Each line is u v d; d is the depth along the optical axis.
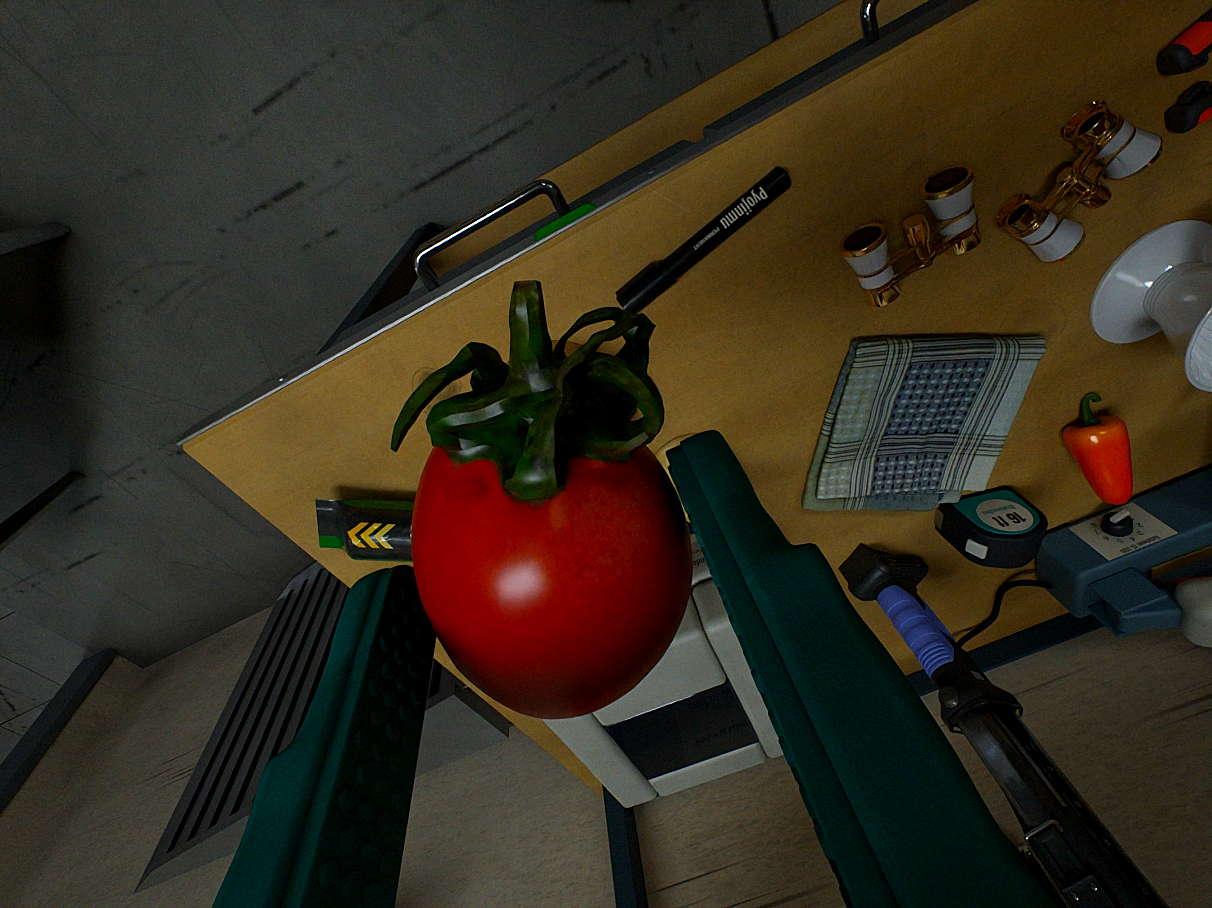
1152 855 0.542
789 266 0.409
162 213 1.108
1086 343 0.484
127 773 1.406
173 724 1.477
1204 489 0.571
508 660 0.088
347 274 1.218
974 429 0.491
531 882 0.780
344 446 0.442
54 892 1.202
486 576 0.084
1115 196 0.414
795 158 0.369
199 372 1.292
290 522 0.475
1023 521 0.522
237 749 1.211
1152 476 0.592
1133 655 0.665
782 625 0.064
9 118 0.995
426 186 1.144
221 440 0.425
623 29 1.045
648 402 0.088
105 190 1.074
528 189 0.466
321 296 1.236
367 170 1.114
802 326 0.438
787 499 0.539
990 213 0.408
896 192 0.390
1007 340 0.452
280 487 0.454
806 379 0.466
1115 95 0.374
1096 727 0.631
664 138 0.971
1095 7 0.344
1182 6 0.350
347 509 0.438
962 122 0.371
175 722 1.480
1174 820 0.552
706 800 0.757
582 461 0.088
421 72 1.039
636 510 0.089
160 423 1.347
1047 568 0.615
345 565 0.509
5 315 1.171
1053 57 0.356
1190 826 0.545
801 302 0.427
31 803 1.415
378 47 1.010
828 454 0.493
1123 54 0.361
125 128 1.026
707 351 0.439
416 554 0.096
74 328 1.203
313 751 0.077
